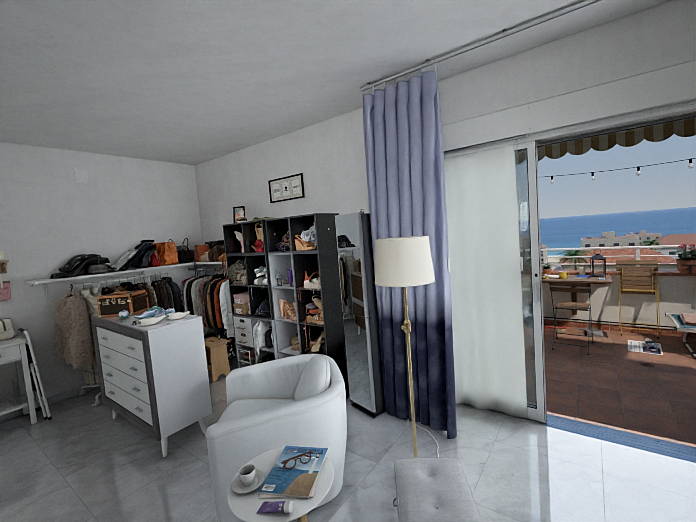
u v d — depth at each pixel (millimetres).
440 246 2403
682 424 2365
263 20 1730
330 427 1802
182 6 1583
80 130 3082
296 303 3243
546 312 4773
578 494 1842
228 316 3984
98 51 1888
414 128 2333
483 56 2286
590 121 2129
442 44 2094
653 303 4080
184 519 1880
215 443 1625
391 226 2518
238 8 1627
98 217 3825
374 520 1778
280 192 3781
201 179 4709
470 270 2635
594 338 4117
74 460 2493
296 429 1720
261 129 3450
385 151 2527
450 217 2715
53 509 2029
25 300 3318
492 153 2457
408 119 2487
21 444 2762
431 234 2336
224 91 2512
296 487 1299
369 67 2316
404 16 1787
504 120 2371
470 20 1868
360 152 3110
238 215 3877
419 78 2314
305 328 3203
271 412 1714
